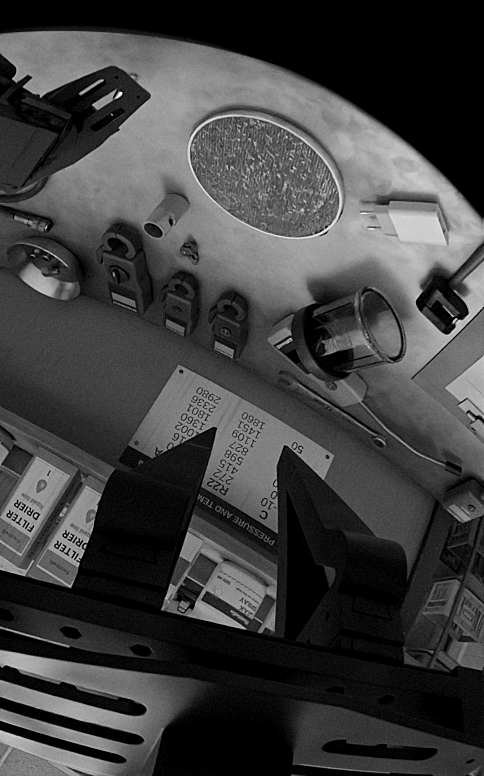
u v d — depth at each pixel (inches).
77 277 26.85
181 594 198.14
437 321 12.51
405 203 9.41
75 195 20.38
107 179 18.01
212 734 3.40
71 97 8.79
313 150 9.84
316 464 27.60
